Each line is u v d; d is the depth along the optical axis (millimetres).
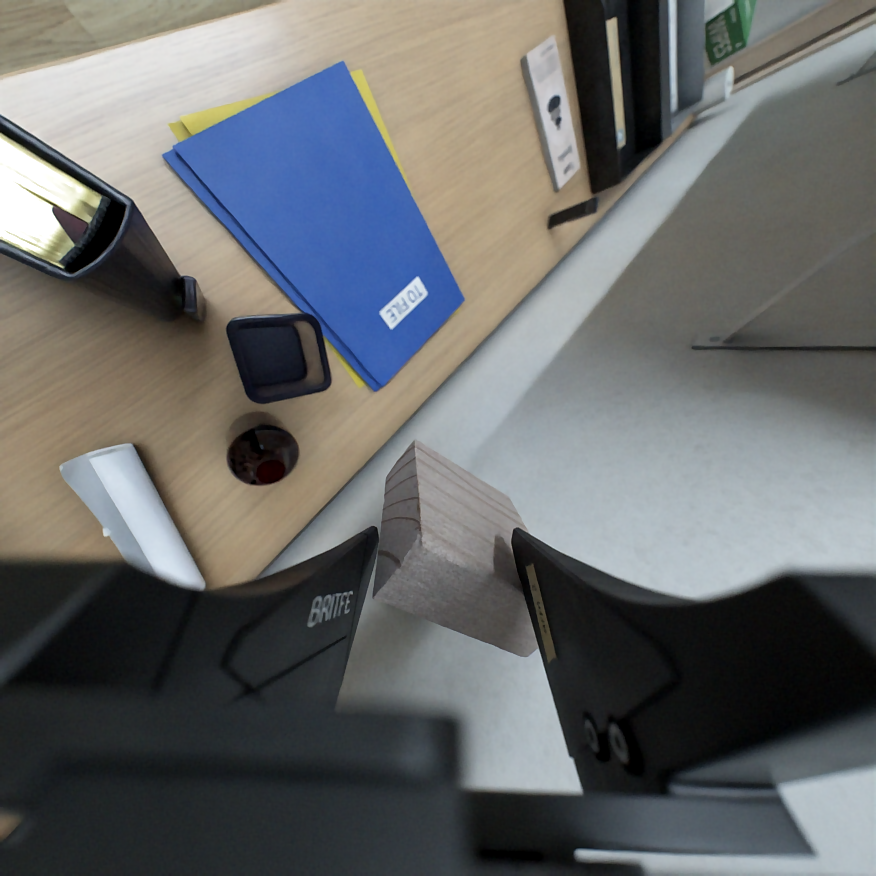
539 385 402
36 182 97
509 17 453
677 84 821
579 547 232
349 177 348
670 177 731
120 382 273
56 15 694
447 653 225
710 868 121
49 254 101
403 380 465
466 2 406
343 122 333
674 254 468
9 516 248
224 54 272
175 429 304
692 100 826
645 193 738
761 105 778
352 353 398
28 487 252
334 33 321
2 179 93
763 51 1418
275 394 282
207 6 837
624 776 59
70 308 246
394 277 408
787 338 266
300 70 309
